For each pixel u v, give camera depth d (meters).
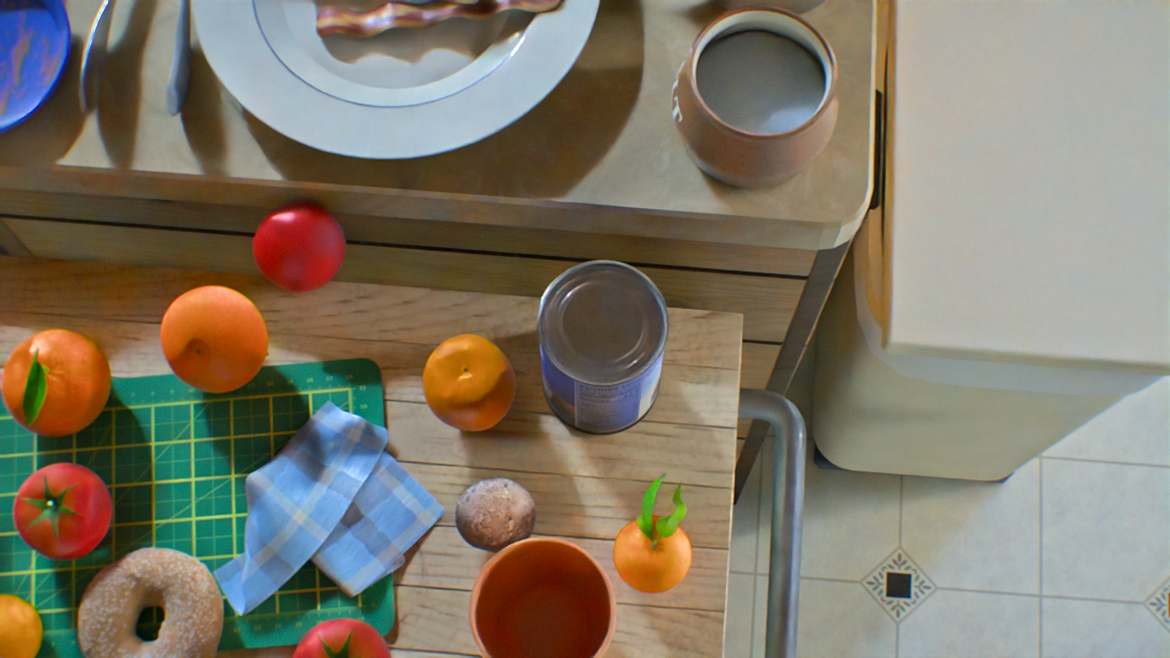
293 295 1.029
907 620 1.806
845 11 1.029
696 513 0.984
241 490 0.984
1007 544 1.835
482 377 0.956
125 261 1.212
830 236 0.998
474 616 0.873
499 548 0.957
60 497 0.937
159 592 0.941
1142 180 1.340
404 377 1.011
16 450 0.992
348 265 1.179
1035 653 1.794
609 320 0.908
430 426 1.001
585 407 0.945
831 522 1.843
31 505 0.936
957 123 1.356
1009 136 1.352
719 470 0.992
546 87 0.984
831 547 1.833
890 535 1.838
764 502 1.850
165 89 1.010
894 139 1.353
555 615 0.957
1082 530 1.840
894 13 1.394
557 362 0.900
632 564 0.938
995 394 1.450
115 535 0.975
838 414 1.654
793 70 0.963
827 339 1.724
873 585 1.819
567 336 0.904
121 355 1.016
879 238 1.353
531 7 1.006
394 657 0.955
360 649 0.913
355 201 1.005
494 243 1.111
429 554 0.975
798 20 0.941
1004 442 1.628
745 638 1.800
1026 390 1.387
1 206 1.120
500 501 0.951
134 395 1.004
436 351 0.970
